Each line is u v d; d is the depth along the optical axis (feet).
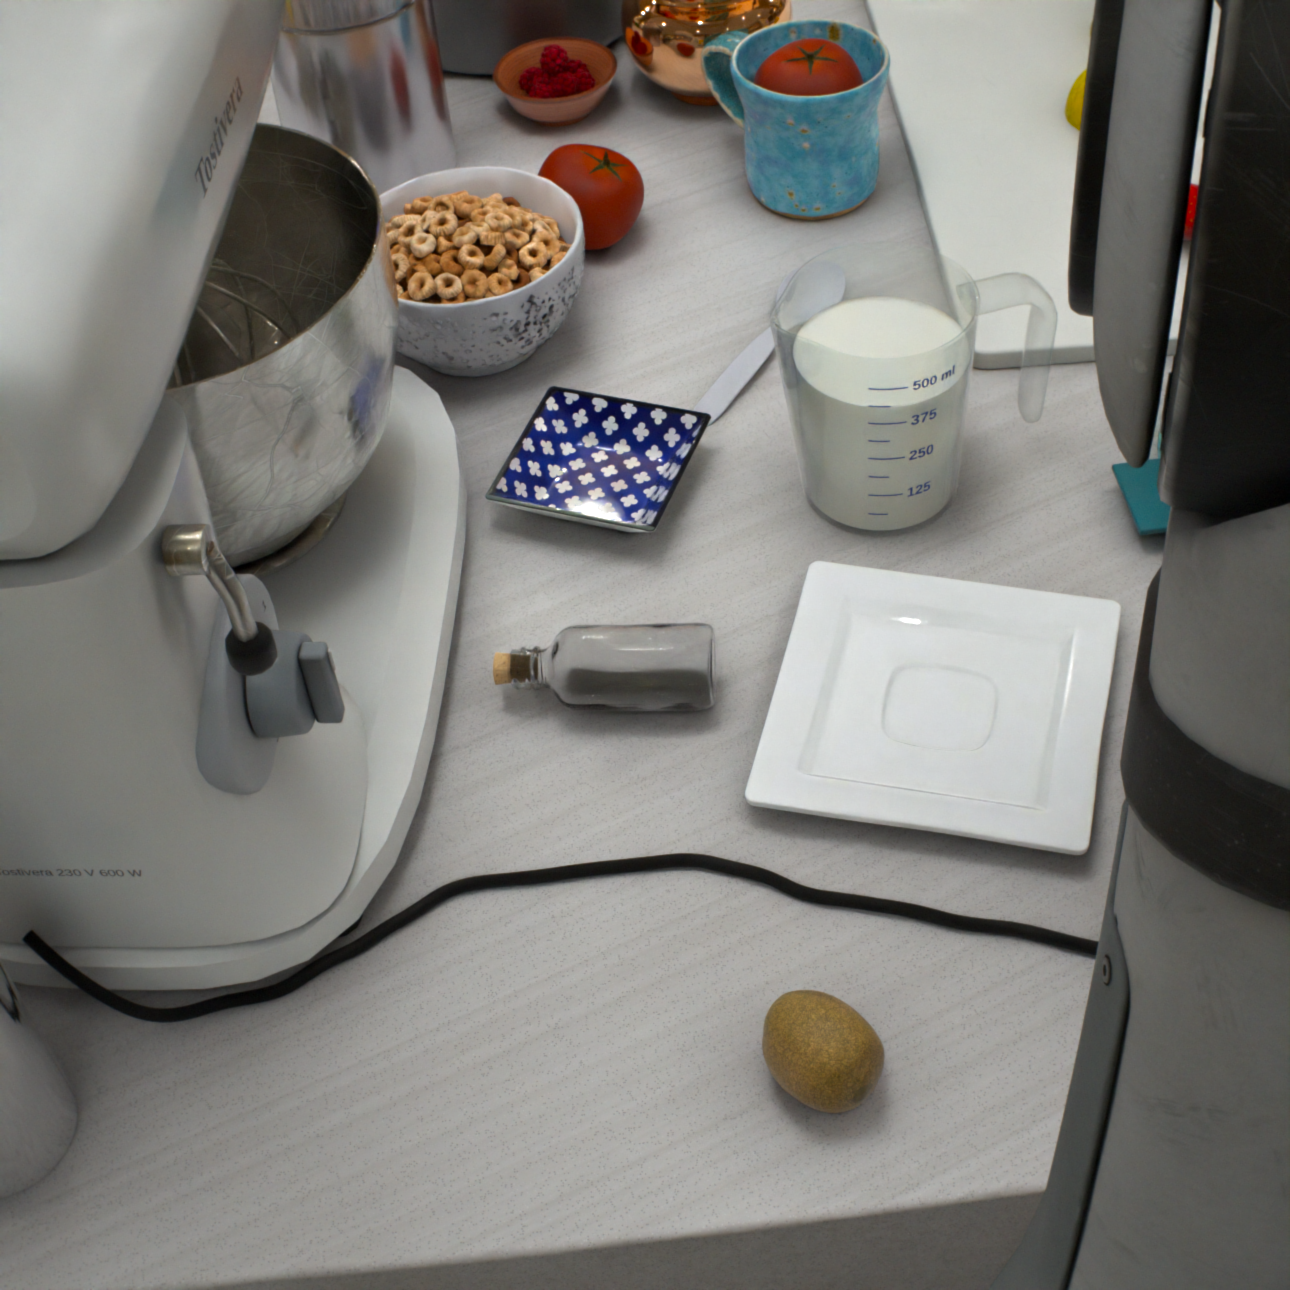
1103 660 2.989
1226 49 0.628
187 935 2.651
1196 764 0.787
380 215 2.889
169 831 2.497
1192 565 0.775
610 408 3.432
